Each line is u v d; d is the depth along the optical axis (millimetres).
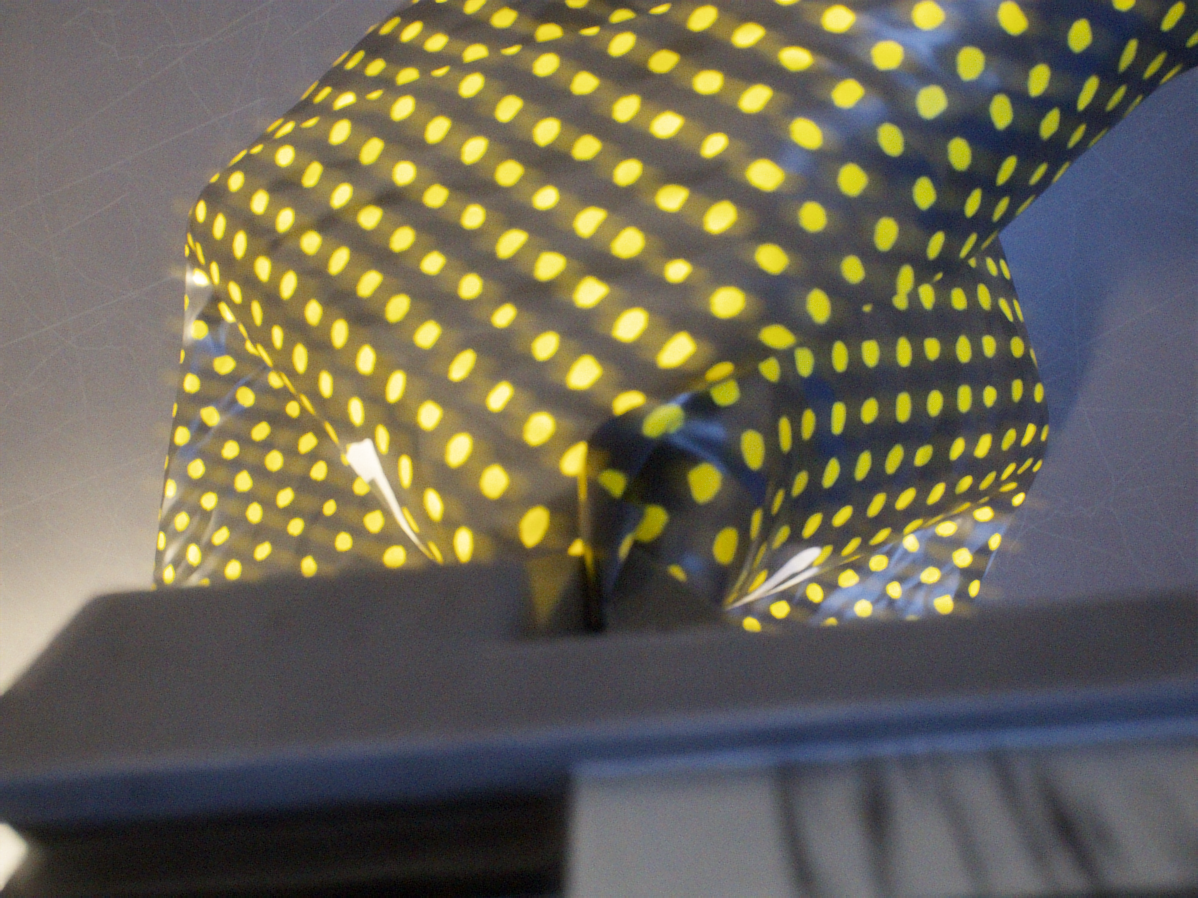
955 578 236
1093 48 143
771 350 112
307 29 213
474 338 135
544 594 70
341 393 152
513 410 125
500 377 129
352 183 160
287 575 52
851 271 127
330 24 214
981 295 172
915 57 134
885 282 134
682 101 138
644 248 129
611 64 148
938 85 134
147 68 213
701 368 114
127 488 227
